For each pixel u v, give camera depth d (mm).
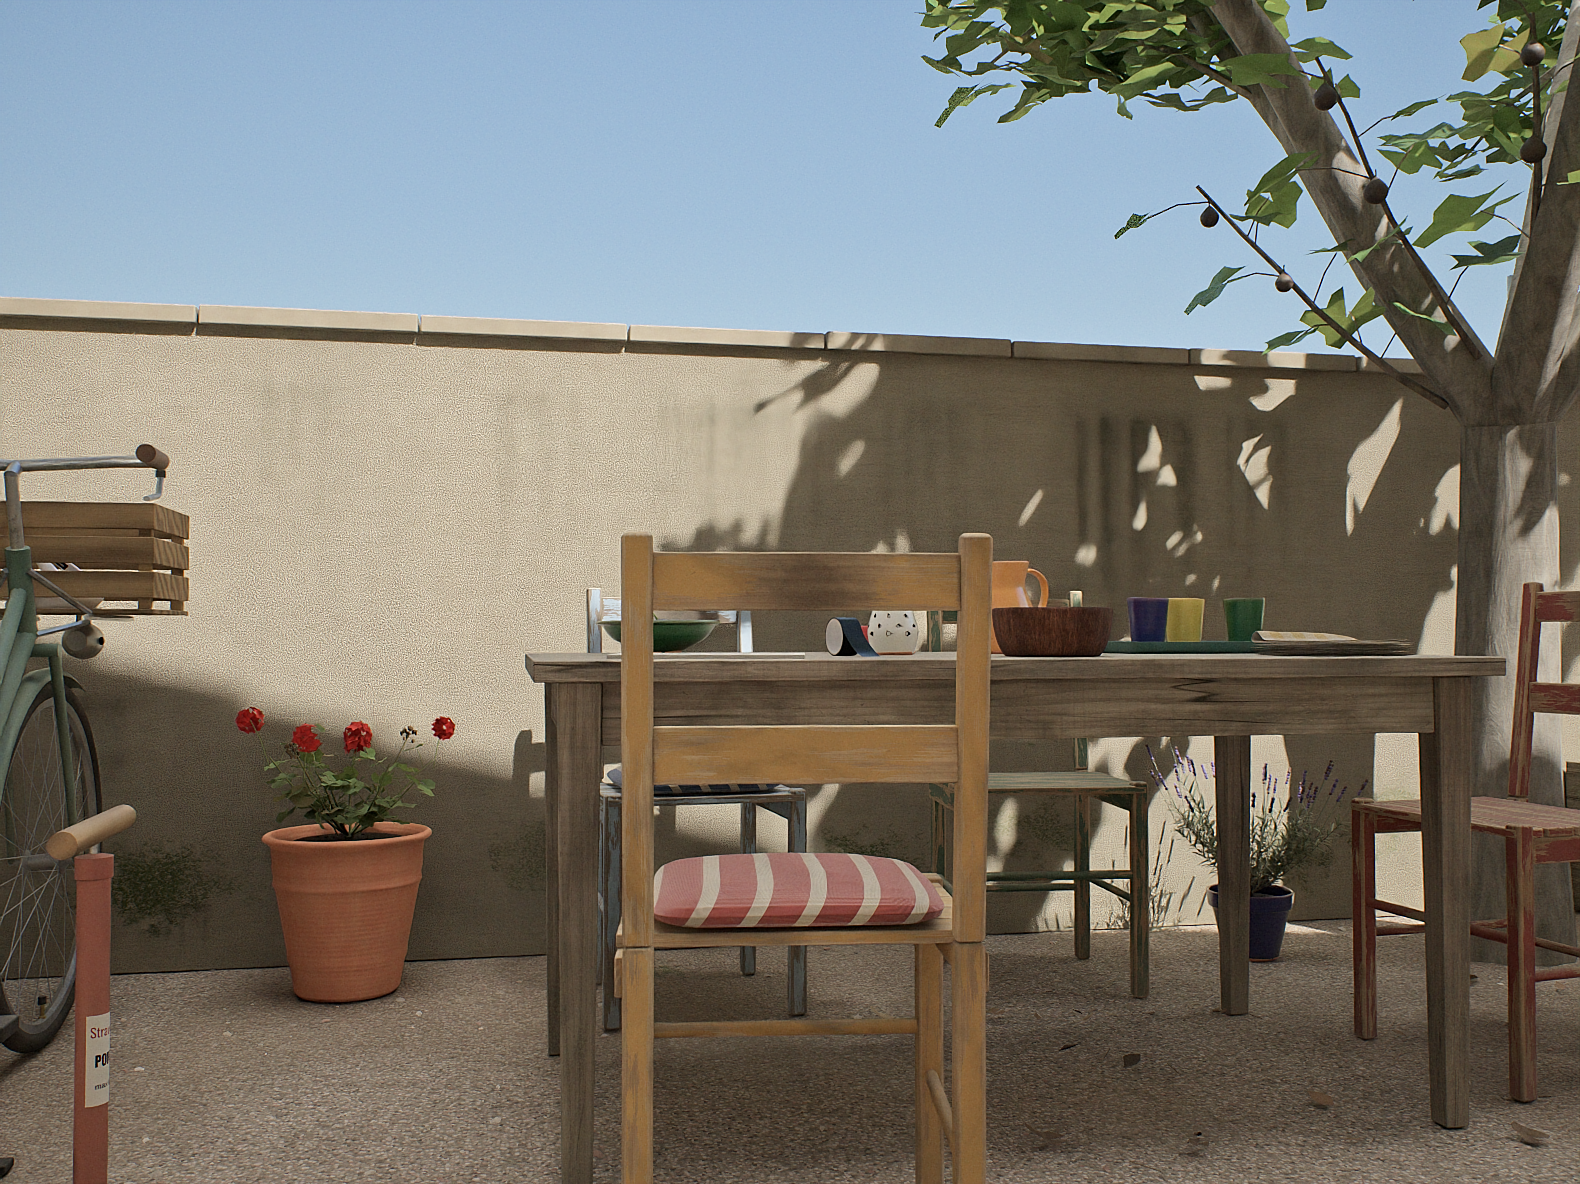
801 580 1443
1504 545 3415
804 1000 2856
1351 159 3407
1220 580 3790
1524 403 3345
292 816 3296
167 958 3232
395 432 3368
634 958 1456
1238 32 3425
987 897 3632
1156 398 3768
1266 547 3820
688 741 1451
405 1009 2915
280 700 3298
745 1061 2560
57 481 3215
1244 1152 2110
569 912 1934
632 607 1426
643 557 1422
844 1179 2006
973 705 1457
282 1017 2855
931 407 3640
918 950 1837
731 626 3518
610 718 1960
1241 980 2862
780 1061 2561
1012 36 3786
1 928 3164
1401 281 3403
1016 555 3675
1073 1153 2104
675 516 3498
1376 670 2149
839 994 3040
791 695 2013
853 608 1445
